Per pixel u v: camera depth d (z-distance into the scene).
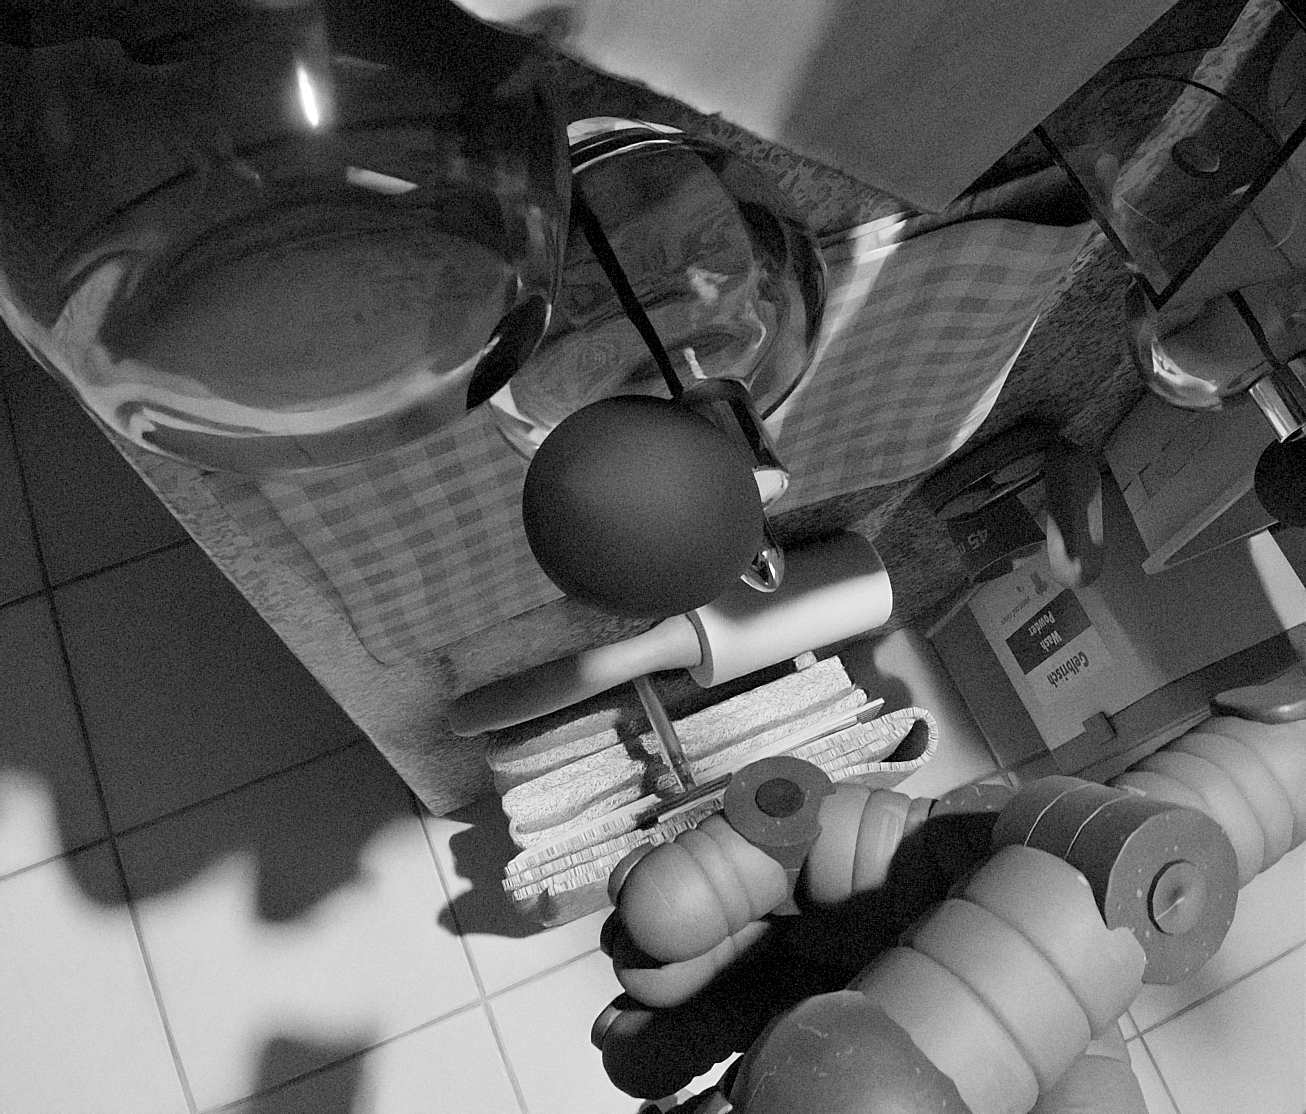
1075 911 0.101
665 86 0.118
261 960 0.764
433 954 0.772
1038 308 0.404
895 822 0.136
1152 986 0.790
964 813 0.135
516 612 0.488
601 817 0.623
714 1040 0.156
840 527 0.579
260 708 0.828
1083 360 0.505
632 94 0.245
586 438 0.178
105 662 0.834
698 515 0.178
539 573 0.456
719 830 0.139
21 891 0.770
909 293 0.368
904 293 0.366
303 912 0.777
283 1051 0.744
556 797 0.619
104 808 0.795
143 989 0.752
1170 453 0.571
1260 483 0.434
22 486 0.882
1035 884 0.104
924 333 0.396
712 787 0.580
